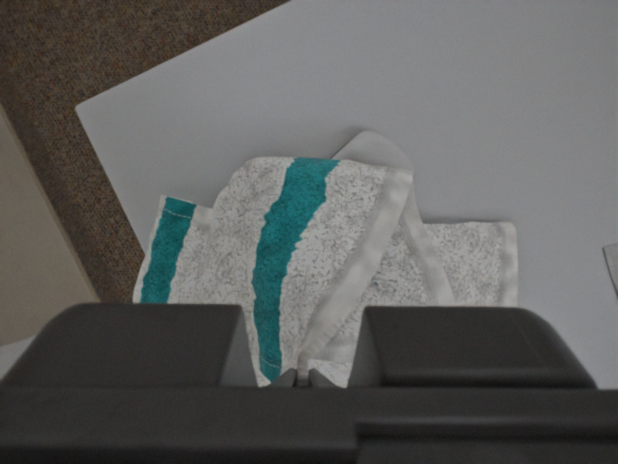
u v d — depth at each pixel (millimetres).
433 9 235
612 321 228
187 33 1135
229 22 1136
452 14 235
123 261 1111
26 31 1135
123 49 1133
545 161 232
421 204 231
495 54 234
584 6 235
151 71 234
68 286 924
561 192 231
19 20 1136
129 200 231
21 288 780
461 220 231
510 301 223
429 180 231
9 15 1137
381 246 155
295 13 235
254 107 233
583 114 233
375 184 169
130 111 233
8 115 1021
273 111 233
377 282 191
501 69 234
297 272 158
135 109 233
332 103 233
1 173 898
